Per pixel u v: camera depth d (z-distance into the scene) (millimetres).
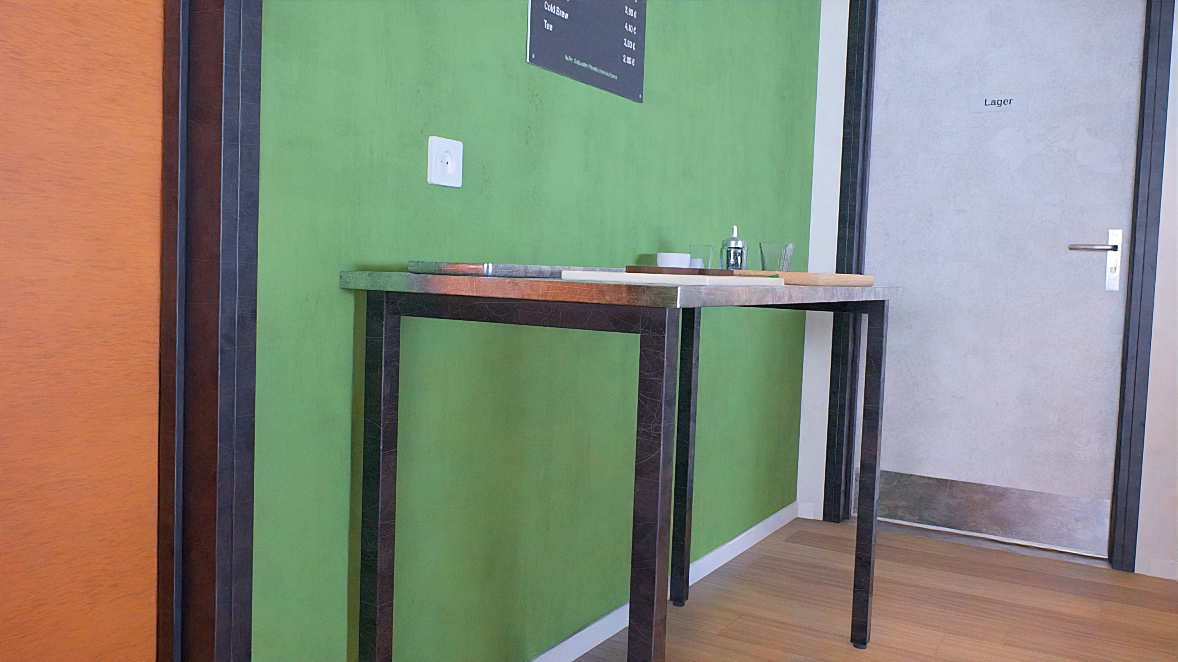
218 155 1320
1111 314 3184
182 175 1349
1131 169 3141
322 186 1484
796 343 3527
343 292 1536
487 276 1412
